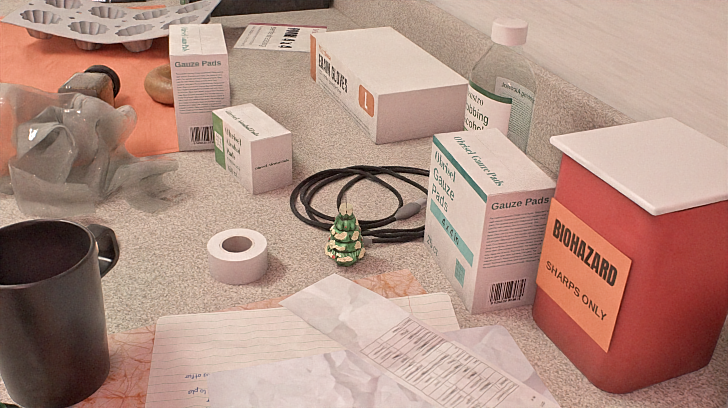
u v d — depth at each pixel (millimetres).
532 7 883
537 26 880
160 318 587
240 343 565
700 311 518
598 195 497
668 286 487
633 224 470
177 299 614
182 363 544
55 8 1163
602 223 498
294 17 1326
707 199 459
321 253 680
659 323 505
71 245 507
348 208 636
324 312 600
